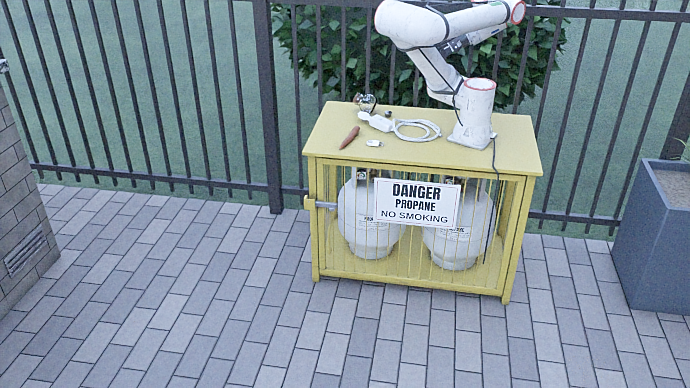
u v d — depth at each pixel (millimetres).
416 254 2584
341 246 2630
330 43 3539
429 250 2608
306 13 3450
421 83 3184
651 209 2245
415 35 1794
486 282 2341
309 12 3474
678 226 2129
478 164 2052
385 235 2428
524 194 2092
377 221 2377
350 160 2134
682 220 2113
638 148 2435
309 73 3837
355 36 3246
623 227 2538
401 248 2620
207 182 2911
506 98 3316
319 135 2236
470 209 2309
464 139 2155
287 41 3789
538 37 3079
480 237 2353
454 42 2153
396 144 2177
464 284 2367
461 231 2315
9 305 2345
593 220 2651
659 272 2250
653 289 2298
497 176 2021
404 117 2374
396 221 2248
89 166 3018
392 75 2445
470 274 2472
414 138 2199
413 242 2657
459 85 2113
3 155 2231
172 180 2942
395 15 1830
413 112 2415
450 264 2481
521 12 2003
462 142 2166
